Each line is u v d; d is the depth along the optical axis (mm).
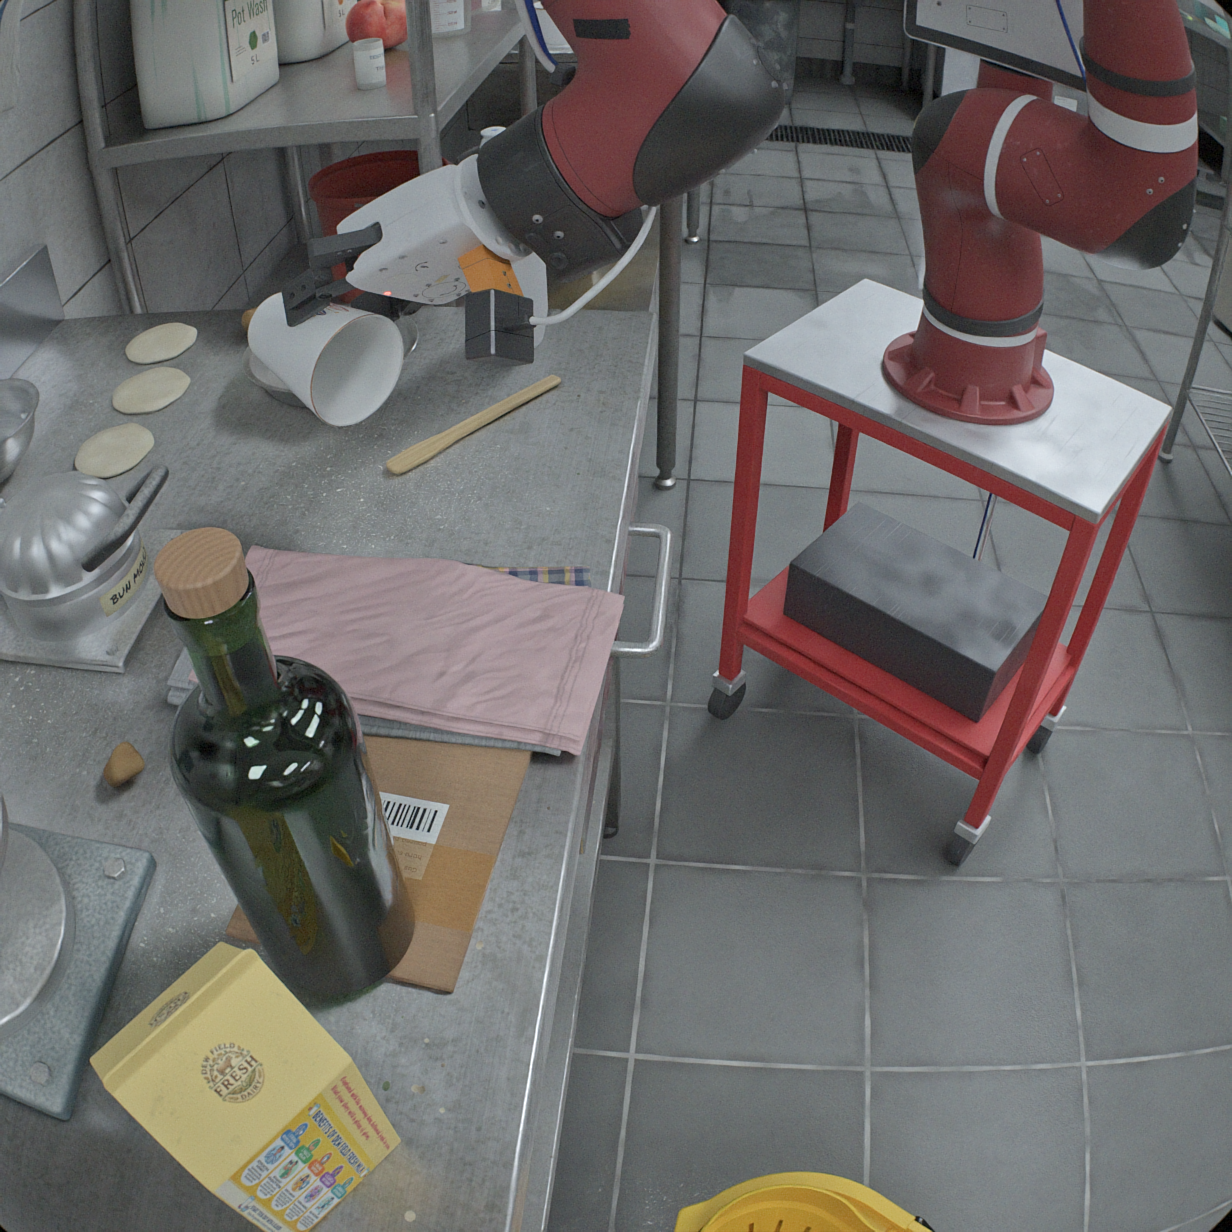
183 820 569
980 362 1104
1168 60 630
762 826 1514
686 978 1339
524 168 572
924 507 2050
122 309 1214
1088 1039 1229
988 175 880
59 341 1009
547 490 784
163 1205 400
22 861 508
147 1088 321
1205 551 1949
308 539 749
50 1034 447
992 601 1385
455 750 601
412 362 928
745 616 1517
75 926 496
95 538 642
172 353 958
